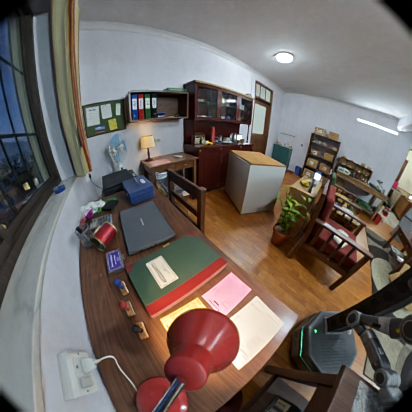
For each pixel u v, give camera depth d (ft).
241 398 0.863
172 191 3.167
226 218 6.339
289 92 9.408
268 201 6.529
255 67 6.136
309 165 10.776
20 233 0.715
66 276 0.998
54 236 1.064
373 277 2.700
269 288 3.499
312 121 9.407
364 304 1.020
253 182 5.694
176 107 5.720
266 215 6.587
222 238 5.316
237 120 7.236
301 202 4.463
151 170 5.246
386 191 5.361
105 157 4.917
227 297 1.310
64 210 1.566
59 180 2.176
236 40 3.478
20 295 0.361
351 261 2.459
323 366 0.966
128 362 0.637
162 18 2.029
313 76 4.700
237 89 7.083
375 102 3.238
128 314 1.012
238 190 6.636
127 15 1.511
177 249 1.746
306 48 2.587
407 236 2.144
